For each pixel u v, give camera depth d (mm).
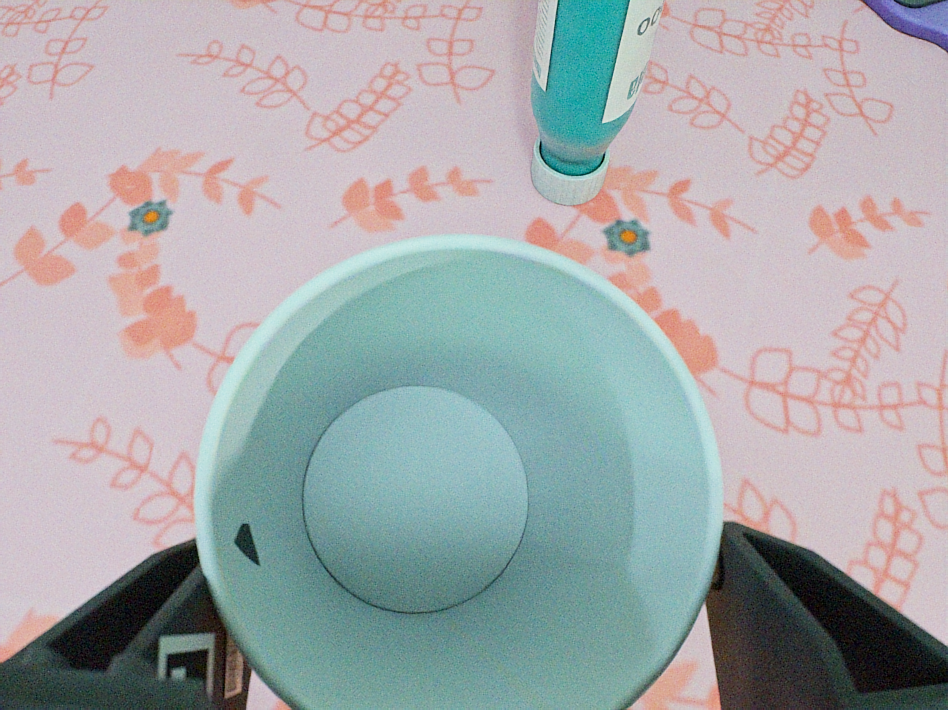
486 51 356
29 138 328
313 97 340
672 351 114
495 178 320
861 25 378
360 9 369
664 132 335
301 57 352
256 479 128
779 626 87
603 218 312
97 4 372
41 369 274
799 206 318
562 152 277
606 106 242
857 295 298
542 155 303
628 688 103
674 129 336
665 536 122
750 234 310
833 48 368
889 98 353
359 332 137
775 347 286
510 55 355
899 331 291
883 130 342
